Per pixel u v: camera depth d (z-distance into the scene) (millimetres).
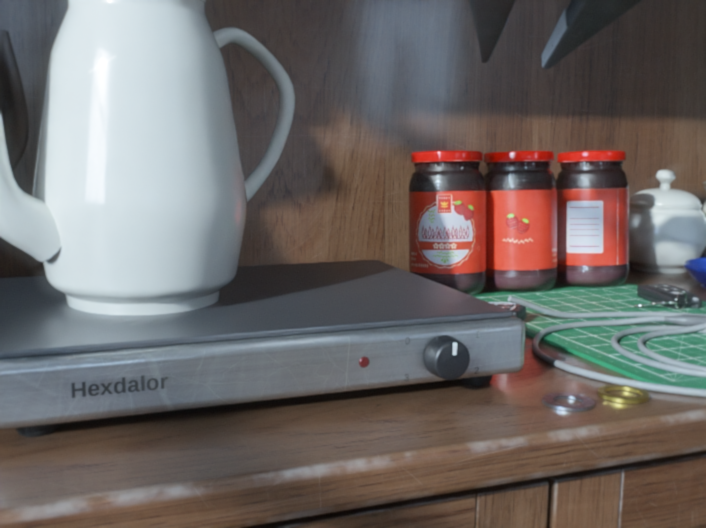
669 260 943
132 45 479
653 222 939
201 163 496
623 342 637
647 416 485
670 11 1011
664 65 1020
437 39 904
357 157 891
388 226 916
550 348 628
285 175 864
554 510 490
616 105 1003
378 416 478
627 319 687
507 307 689
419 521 456
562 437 459
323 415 478
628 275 939
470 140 937
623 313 718
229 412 480
